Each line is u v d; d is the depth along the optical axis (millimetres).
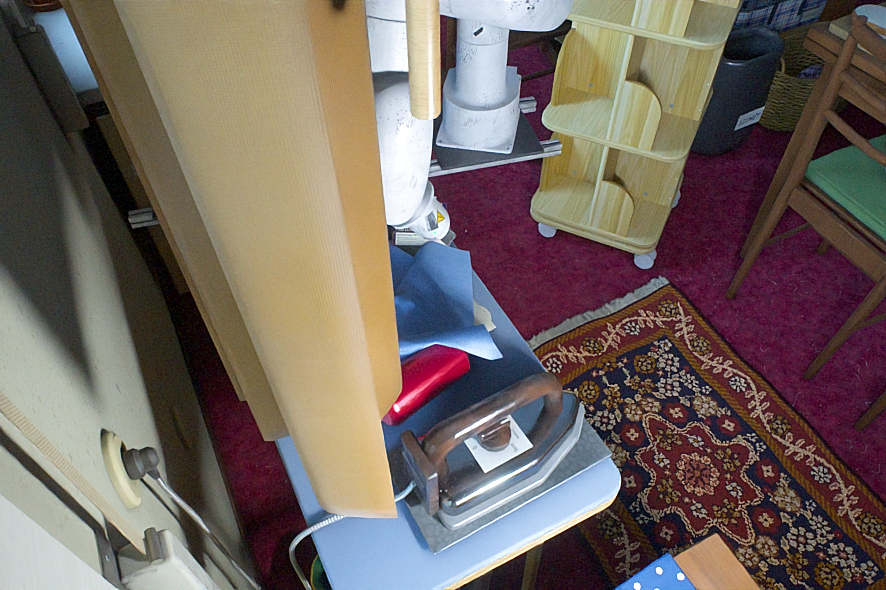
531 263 2165
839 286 2099
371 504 553
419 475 674
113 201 1617
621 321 2003
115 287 1133
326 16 334
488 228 2268
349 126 390
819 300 2063
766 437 1760
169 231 474
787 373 1894
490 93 1061
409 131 740
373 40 727
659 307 2039
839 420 1799
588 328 1986
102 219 1302
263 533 1609
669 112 1917
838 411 1816
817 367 1835
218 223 318
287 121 276
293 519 1631
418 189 789
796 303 2056
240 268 342
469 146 1113
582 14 1628
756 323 2007
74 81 1261
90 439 631
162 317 1687
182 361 1749
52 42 1350
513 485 730
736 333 1984
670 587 782
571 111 1927
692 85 1831
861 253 1627
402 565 713
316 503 757
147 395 1029
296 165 292
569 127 1879
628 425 1784
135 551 562
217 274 447
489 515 736
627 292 2086
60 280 761
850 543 1584
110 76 331
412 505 744
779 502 1644
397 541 729
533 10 776
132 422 845
